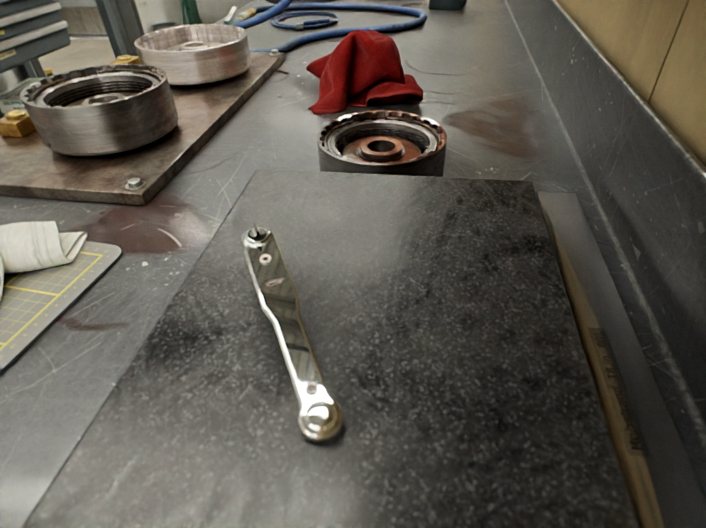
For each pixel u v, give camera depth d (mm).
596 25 506
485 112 613
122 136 489
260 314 254
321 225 320
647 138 345
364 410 205
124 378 223
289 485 180
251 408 208
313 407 196
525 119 590
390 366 224
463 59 802
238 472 185
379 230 313
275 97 681
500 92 670
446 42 893
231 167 511
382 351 231
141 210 446
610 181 407
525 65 765
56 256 365
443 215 325
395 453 189
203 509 174
